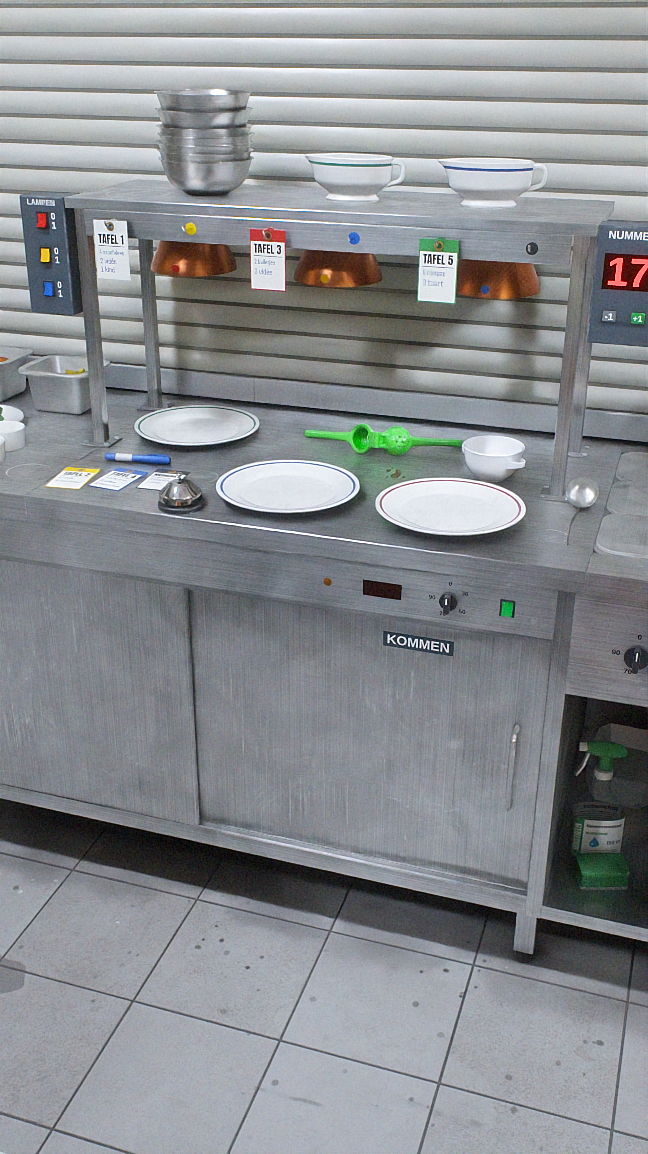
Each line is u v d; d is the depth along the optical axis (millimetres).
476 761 2135
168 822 2408
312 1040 2142
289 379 2646
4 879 2543
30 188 2651
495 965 2315
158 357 2624
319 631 2127
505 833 2181
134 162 2546
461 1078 2066
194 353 2691
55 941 2372
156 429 2499
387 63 2298
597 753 2208
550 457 2374
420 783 2196
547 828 2116
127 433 2504
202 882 2536
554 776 2066
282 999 2232
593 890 2235
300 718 2223
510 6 2189
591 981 2277
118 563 2171
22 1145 1940
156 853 2624
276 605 2133
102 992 2249
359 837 2297
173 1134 1960
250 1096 2030
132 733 2345
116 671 2291
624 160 2234
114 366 2767
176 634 2207
